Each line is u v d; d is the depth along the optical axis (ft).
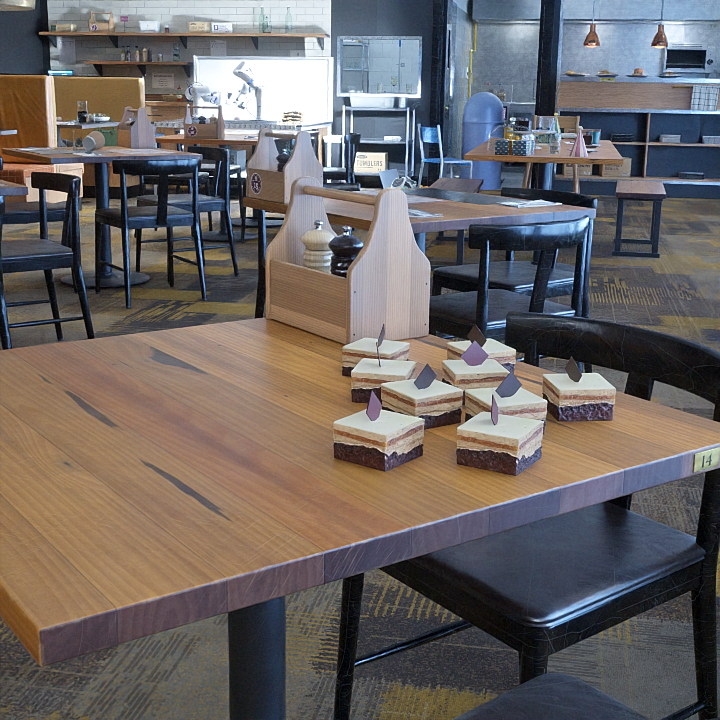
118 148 20.835
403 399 4.112
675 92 37.068
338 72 40.184
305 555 2.997
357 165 39.397
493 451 3.652
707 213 33.360
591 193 38.541
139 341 5.427
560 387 4.215
